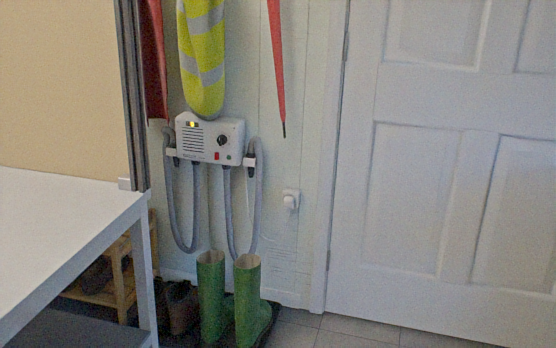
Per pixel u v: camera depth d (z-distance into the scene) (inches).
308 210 76.39
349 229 75.81
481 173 67.28
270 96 71.14
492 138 65.18
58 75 56.25
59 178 60.52
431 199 70.69
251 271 67.29
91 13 52.32
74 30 53.59
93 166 59.75
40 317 66.68
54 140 59.83
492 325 75.40
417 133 67.89
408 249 74.58
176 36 71.56
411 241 73.96
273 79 70.08
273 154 74.44
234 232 81.61
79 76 55.58
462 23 61.17
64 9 52.97
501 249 70.68
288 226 78.42
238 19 68.22
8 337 39.89
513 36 60.08
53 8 53.27
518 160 65.48
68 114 57.89
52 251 46.47
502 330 75.27
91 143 58.57
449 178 69.13
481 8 60.27
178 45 67.94
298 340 76.99
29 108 59.04
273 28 64.63
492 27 60.33
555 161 64.28
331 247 77.84
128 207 54.44
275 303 83.34
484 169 66.97
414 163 69.39
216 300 71.04
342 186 73.46
